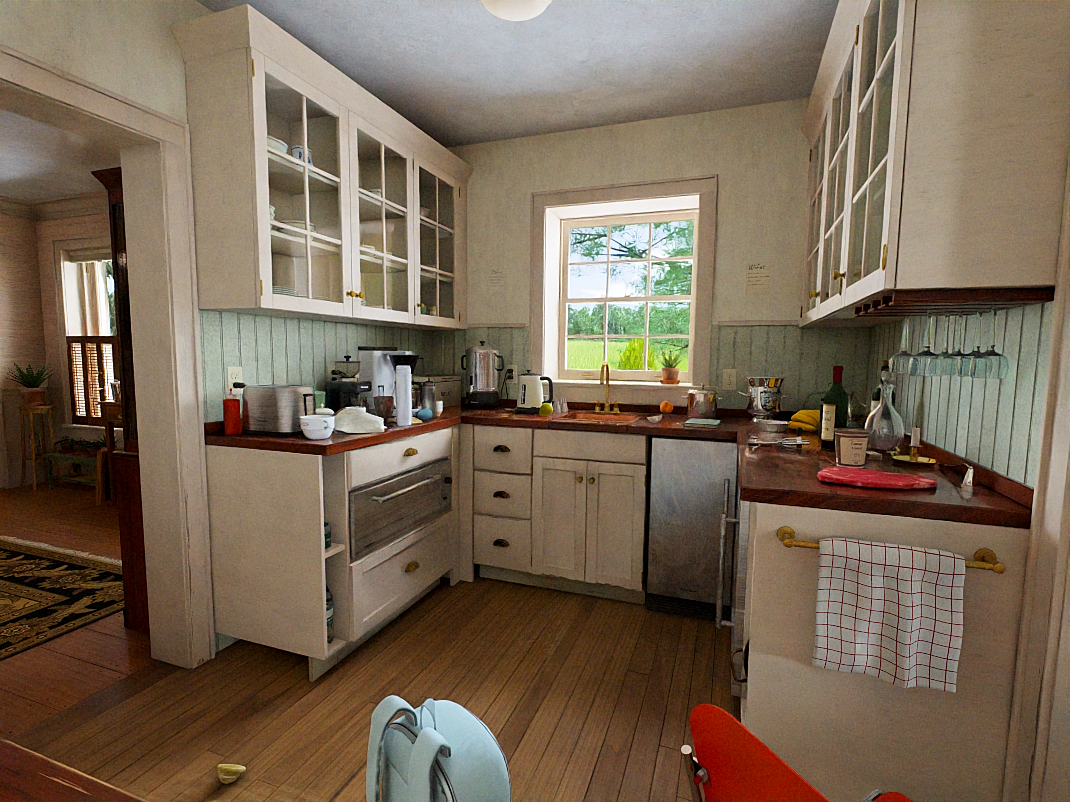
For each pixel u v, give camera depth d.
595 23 2.091
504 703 1.888
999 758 1.211
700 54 2.296
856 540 1.219
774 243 2.774
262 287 1.916
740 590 1.746
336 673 2.053
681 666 2.127
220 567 2.109
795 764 1.365
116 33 1.737
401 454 2.330
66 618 2.430
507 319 3.325
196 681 1.993
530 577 2.854
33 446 4.660
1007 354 1.328
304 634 1.986
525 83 2.559
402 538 2.368
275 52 1.931
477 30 2.145
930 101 1.148
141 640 2.270
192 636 2.061
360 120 2.379
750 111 2.759
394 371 2.750
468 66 2.414
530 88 2.607
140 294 1.982
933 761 1.257
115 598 2.631
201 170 1.961
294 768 1.582
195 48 1.914
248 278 1.928
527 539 2.750
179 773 1.558
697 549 2.450
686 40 2.196
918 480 1.352
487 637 2.327
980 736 1.220
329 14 2.055
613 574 2.615
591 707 1.872
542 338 3.239
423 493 2.515
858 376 2.694
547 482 2.694
